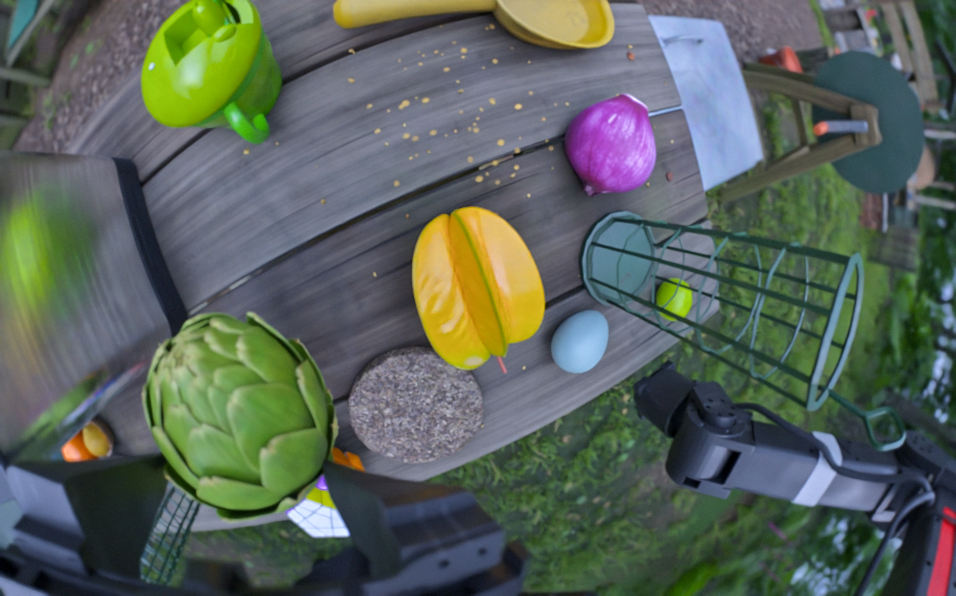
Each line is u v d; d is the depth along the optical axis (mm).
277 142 188
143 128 145
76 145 112
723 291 1357
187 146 170
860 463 101
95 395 73
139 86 133
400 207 221
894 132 318
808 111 1407
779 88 673
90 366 75
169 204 170
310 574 56
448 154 221
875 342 3569
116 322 107
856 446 120
